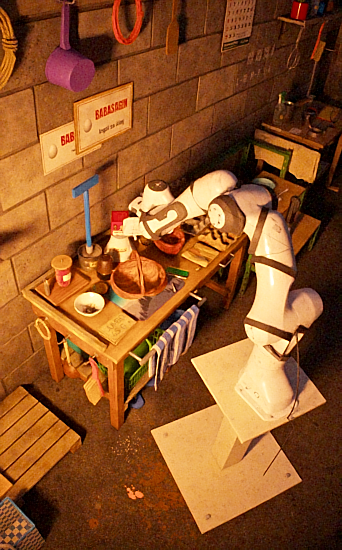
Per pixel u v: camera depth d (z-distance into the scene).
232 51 2.163
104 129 1.645
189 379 2.164
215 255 1.910
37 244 1.657
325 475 1.814
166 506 1.692
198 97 2.112
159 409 2.029
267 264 1.104
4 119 1.255
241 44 2.174
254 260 1.135
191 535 1.609
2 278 1.579
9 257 1.567
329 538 1.609
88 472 1.778
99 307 1.636
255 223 1.112
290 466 1.831
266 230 1.095
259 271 1.143
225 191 1.205
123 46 1.513
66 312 1.628
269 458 1.858
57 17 1.218
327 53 3.480
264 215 1.097
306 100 3.166
